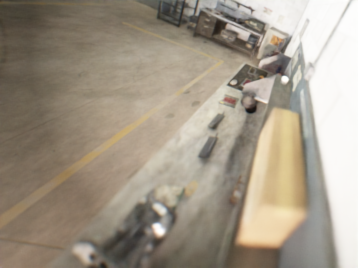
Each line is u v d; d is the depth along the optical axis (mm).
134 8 3294
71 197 882
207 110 1014
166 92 1782
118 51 2018
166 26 3205
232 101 1176
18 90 1206
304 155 457
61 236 769
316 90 653
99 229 466
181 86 1959
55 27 1915
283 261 335
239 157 835
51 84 1343
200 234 542
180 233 525
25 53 1479
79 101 1321
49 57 1546
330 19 963
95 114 1288
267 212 305
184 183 643
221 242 547
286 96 973
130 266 436
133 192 560
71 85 1406
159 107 1585
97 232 460
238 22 3427
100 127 1226
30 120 1087
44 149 997
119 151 1148
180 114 1618
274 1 3747
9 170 871
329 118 453
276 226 330
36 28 1781
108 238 433
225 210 625
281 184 346
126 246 442
